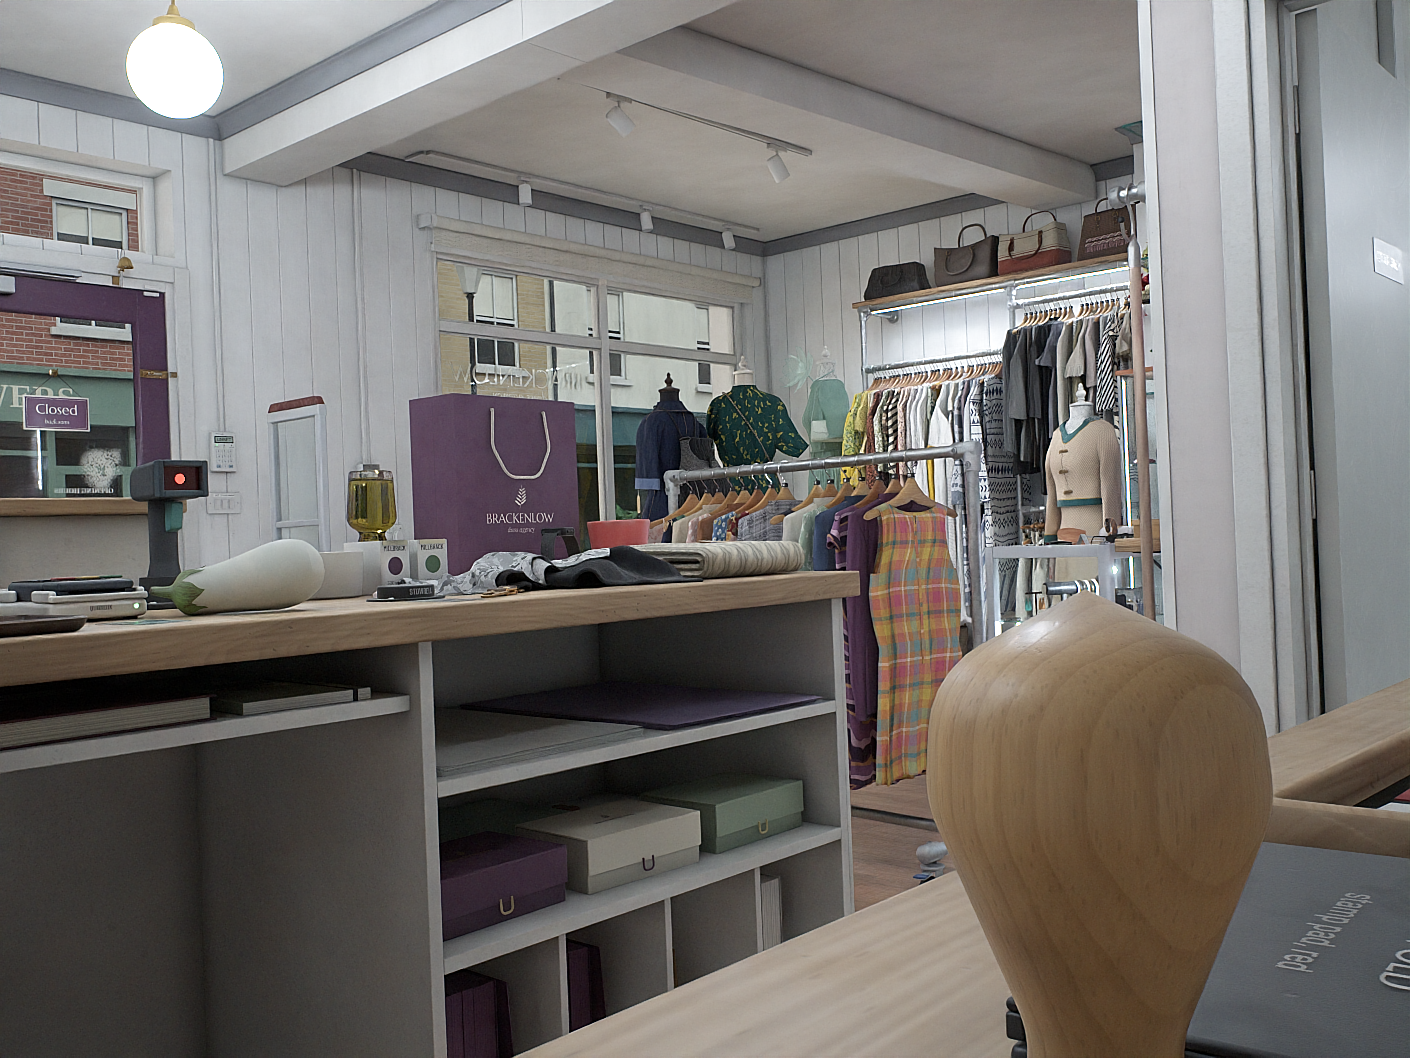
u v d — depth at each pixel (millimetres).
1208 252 2634
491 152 5921
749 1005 229
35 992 1626
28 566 1645
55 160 5019
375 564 1781
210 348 5301
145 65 3506
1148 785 107
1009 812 111
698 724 1808
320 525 4699
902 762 3511
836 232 7637
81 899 1672
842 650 2030
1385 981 183
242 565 1378
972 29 4680
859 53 4872
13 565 1632
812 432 7187
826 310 7726
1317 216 2640
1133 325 2808
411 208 6076
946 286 6827
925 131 5542
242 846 1708
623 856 1723
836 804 2014
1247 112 2558
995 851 113
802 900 2063
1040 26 4677
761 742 2114
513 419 2060
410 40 4439
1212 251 2629
